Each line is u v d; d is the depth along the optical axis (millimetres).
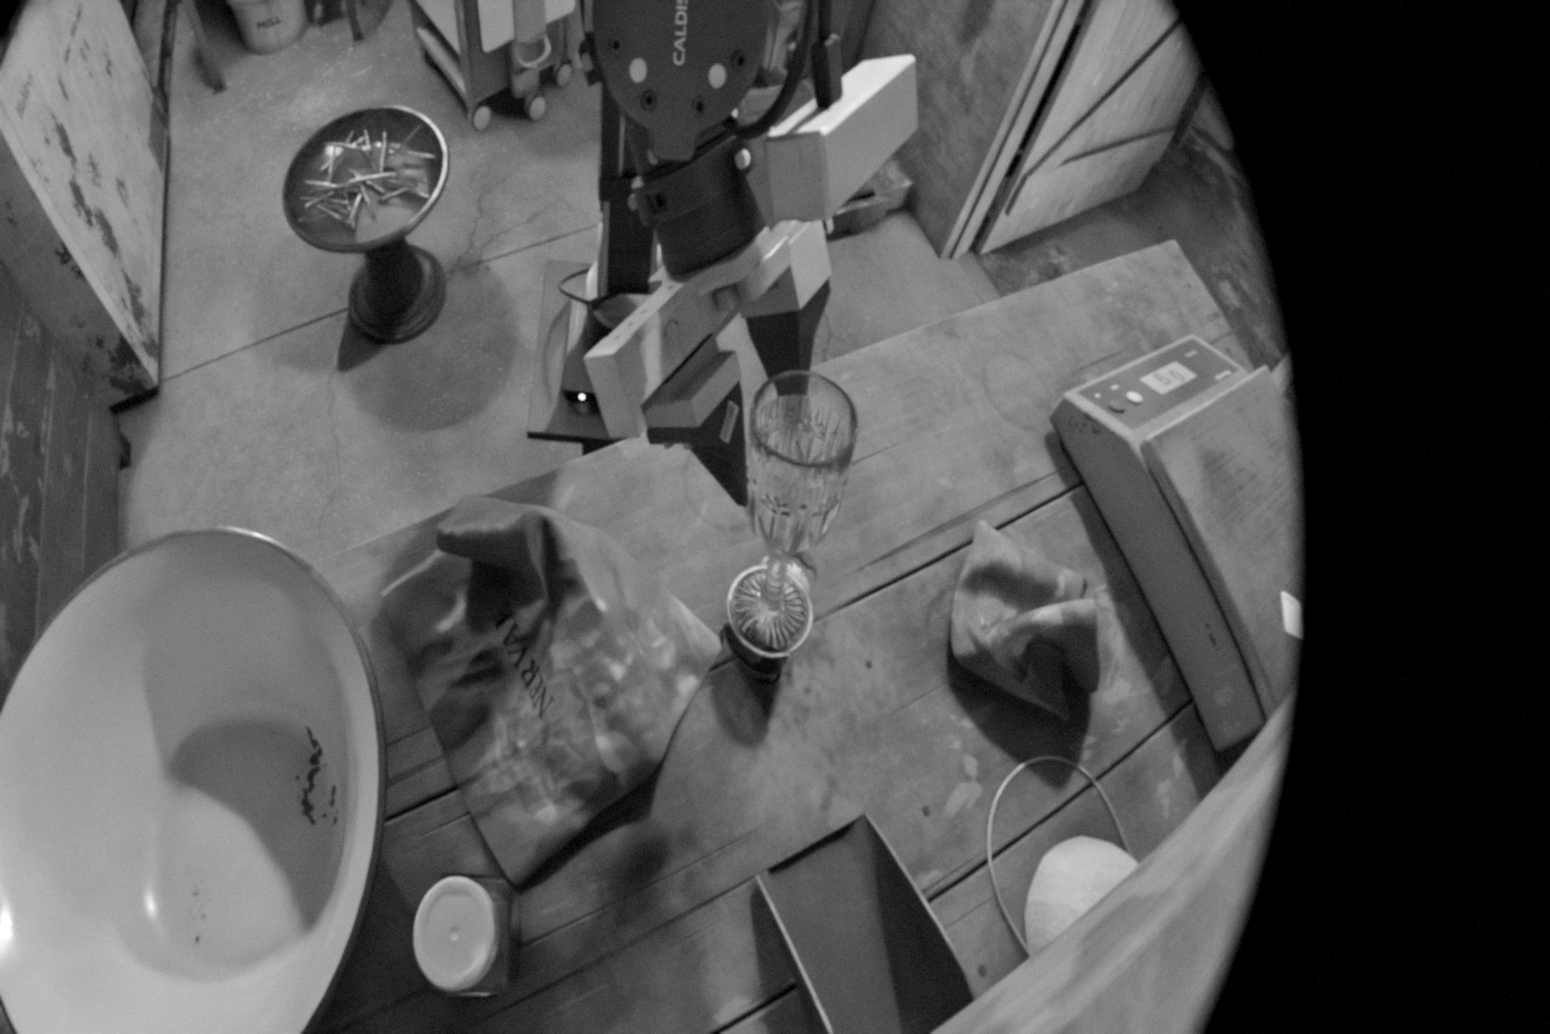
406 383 1715
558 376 788
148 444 1636
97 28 1559
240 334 1774
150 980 396
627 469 588
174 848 456
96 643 415
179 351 1752
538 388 781
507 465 1627
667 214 285
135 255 1643
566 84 2188
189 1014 384
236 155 2068
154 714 457
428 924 334
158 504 1570
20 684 382
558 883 460
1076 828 474
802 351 346
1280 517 470
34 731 386
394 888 456
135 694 443
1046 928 430
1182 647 502
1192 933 69
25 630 1057
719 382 294
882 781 489
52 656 397
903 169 1935
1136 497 523
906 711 510
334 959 336
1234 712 455
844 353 1780
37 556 1138
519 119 2128
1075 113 1594
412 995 430
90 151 1451
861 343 1795
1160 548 508
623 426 282
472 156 2055
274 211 1961
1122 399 559
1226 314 1930
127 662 433
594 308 688
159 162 1931
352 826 398
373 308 1749
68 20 1369
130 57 1797
